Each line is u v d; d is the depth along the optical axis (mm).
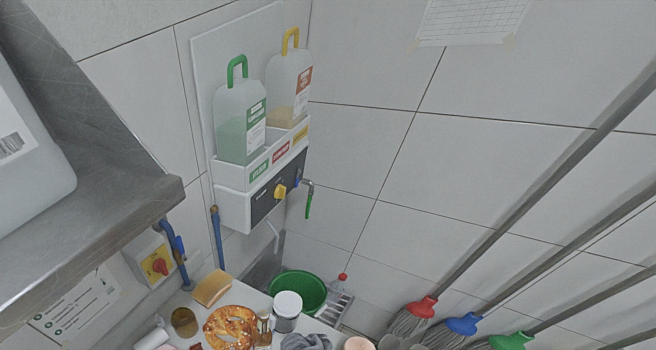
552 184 657
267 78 695
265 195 783
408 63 715
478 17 596
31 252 252
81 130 359
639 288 735
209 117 642
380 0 669
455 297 1093
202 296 802
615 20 504
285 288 1341
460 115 722
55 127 403
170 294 861
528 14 556
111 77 447
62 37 375
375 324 1509
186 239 819
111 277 652
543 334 977
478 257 877
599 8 506
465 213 869
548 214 747
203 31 537
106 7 397
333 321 1604
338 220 1189
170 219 722
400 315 1240
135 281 730
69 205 295
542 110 630
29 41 294
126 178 313
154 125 551
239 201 742
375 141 888
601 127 559
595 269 765
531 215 771
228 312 775
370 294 1375
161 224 674
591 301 769
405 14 660
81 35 390
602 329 854
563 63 570
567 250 724
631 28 500
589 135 612
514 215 744
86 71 416
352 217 1136
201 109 612
